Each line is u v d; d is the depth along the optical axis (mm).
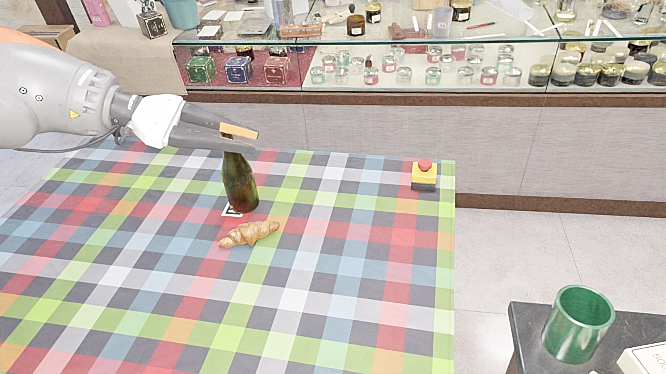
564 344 697
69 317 1079
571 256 2016
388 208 1273
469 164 2111
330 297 1064
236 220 1281
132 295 1112
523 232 2138
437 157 2111
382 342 970
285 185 1380
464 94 1889
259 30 1900
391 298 1050
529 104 1864
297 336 995
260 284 1108
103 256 1216
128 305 1091
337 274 1113
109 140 1636
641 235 2078
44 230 1308
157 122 642
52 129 635
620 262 1976
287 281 1108
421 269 1106
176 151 1556
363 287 1079
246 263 1160
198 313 1059
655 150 1928
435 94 1907
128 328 1043
